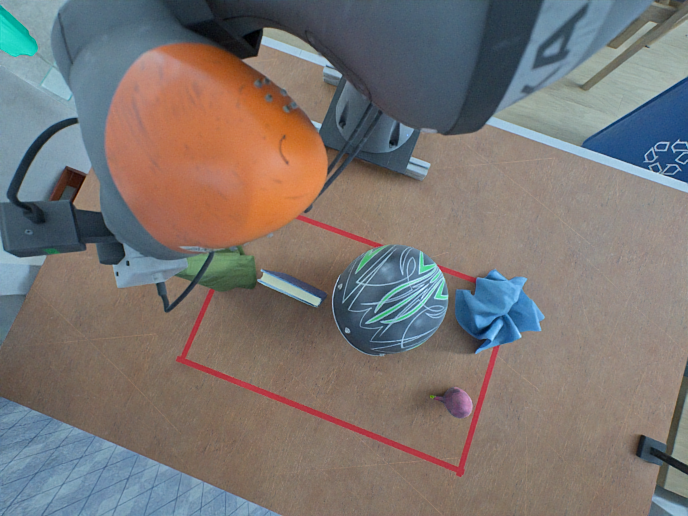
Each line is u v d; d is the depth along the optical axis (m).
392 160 0.723
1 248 0.799
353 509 0.683
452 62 0.103
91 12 0.126
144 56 0.122
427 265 0.522
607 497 0.682
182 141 0.119
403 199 0.760
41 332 0.731
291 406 0.708
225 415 0.707
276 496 0.687
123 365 0.721
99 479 0.604
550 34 0.098
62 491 0.556
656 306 0.726
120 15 0.128
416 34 0.098
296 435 0.701
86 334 0.730
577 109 1.525
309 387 0.712
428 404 0.706
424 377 0.713
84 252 0.752
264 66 0.802
